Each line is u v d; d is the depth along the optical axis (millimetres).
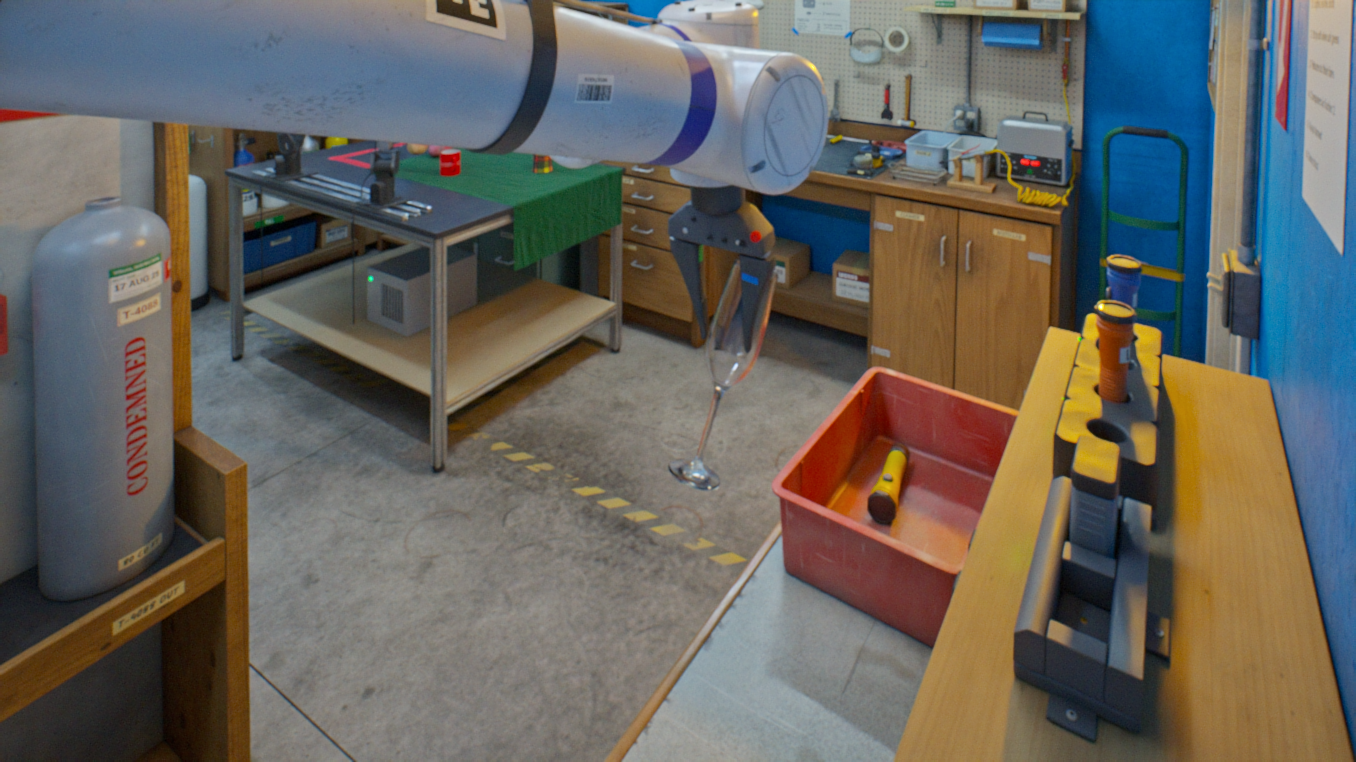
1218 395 956
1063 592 632
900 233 2794
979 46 3194
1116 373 837
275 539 2186
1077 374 889
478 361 2748
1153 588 654
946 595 848
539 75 376
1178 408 926
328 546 2163
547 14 393
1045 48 3060
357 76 311
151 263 1312
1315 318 713
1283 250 923
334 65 303
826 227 3616
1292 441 813
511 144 385
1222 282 1166
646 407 2865
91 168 1378
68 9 239
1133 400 837
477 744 1624
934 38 3292
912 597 871
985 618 621
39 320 1237
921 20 3319
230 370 3079
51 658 1151
